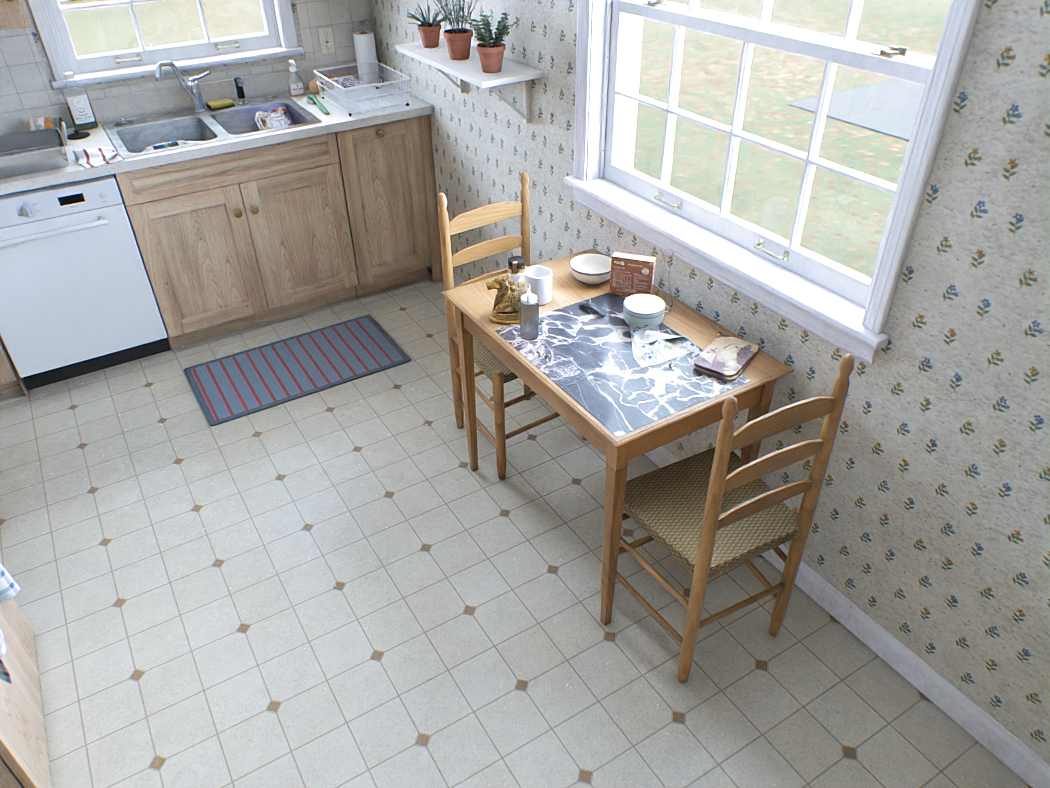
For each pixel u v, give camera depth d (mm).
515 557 2545
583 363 2126
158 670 2226
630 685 2154
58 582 2500
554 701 2120
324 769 1978
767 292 2133
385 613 2372
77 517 2741
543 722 2070
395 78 3851
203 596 2441
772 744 2007
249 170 3337
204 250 3404
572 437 3044
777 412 1693
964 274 1645
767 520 2033
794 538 2021
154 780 1965
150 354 3593
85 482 2890
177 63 3533
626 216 2523
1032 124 1439
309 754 2012
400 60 3733
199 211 3317
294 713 2107
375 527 2670
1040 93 1412
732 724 2054
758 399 2140
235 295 3580
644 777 1944
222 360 3537
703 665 2201
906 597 2072
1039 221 1483
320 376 3414
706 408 1963
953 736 2014
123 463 2975
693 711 2087
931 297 1728
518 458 2949
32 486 2879
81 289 3208
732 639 2270
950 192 1615
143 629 2343
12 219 2951
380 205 3735
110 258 3207
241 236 3457
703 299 2392
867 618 2216
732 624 2312
